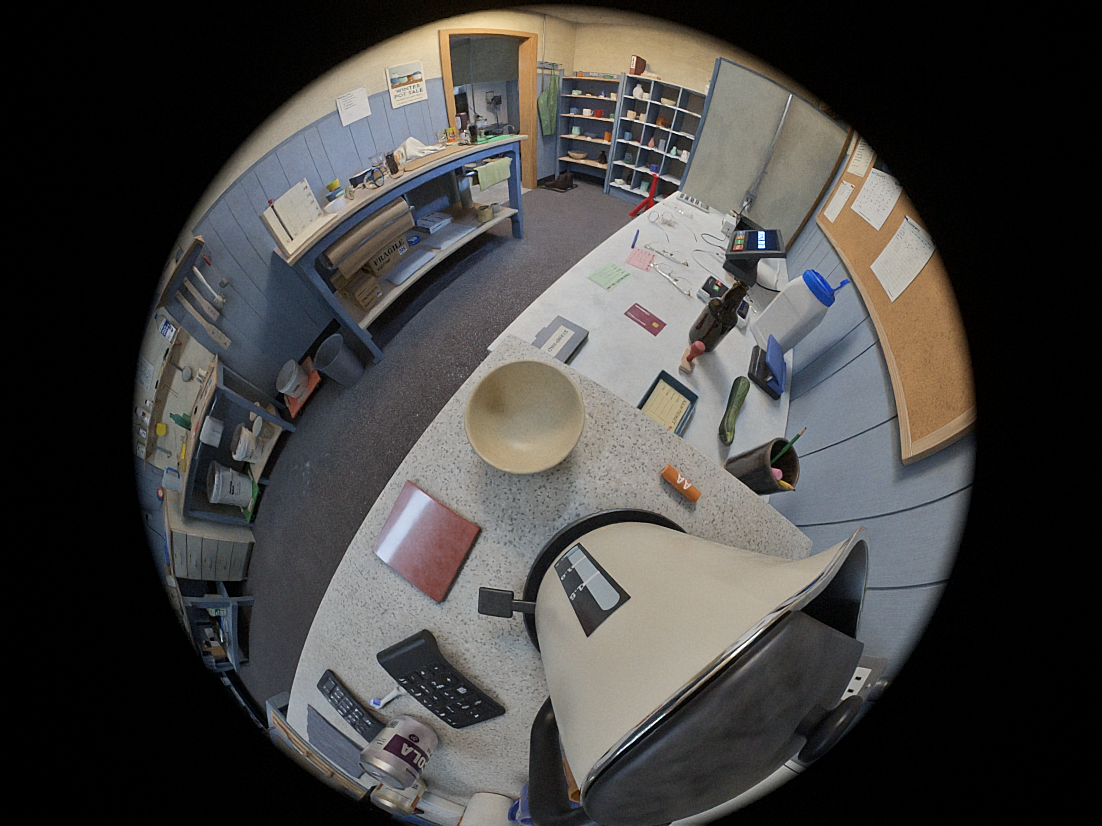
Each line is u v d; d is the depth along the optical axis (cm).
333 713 10.7
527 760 13.0
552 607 12.8
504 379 24.6
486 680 18.0
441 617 20.3
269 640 59.0
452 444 26.1
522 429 26.0
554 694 6.8
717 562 7.9
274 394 111.4
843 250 26.5
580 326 49.7
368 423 119.8
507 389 25.6
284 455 110.5
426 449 25.9
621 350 48.1
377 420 120.5
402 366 131.1
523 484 25.1
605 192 209.5
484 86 95.9
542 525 23.9
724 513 24.4
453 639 19.5
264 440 99.7
